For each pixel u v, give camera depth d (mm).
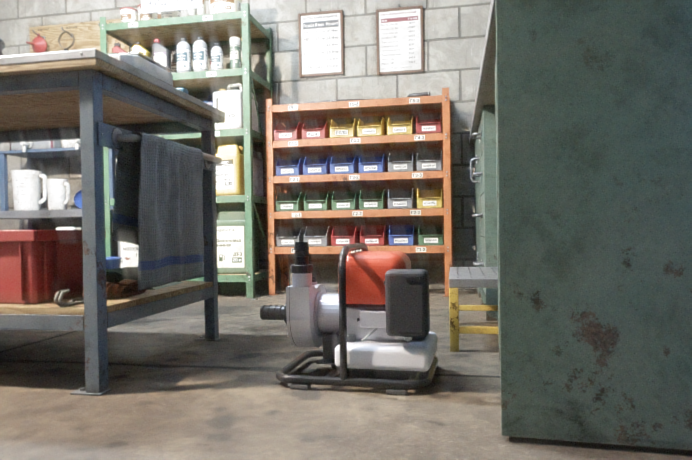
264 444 1091
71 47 4111
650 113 1008
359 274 1485
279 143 3525
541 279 1060
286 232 3740
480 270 2188
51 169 4180
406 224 3682
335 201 3479
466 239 3611
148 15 3598
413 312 1390
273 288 3542
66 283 1639
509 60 1069
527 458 1005
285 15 3820
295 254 1535
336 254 3775
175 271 1657
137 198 1595
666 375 1007
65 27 4119
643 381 1017
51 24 4162
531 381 1067
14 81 1468
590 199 1036
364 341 1508
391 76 3689
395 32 3669
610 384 1031
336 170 3470
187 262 1755
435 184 3643
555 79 1048
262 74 3856
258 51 3860
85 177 1433
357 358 1446
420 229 3604
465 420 1207
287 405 1329
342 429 1165
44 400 1400
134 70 1557
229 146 3466
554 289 1054
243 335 2216
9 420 1254
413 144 3653
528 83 1061
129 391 1466
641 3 1009
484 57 1749
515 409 1075
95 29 4072
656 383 1012
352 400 1359
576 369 1046
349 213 3446
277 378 1492
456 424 1183
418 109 3637
